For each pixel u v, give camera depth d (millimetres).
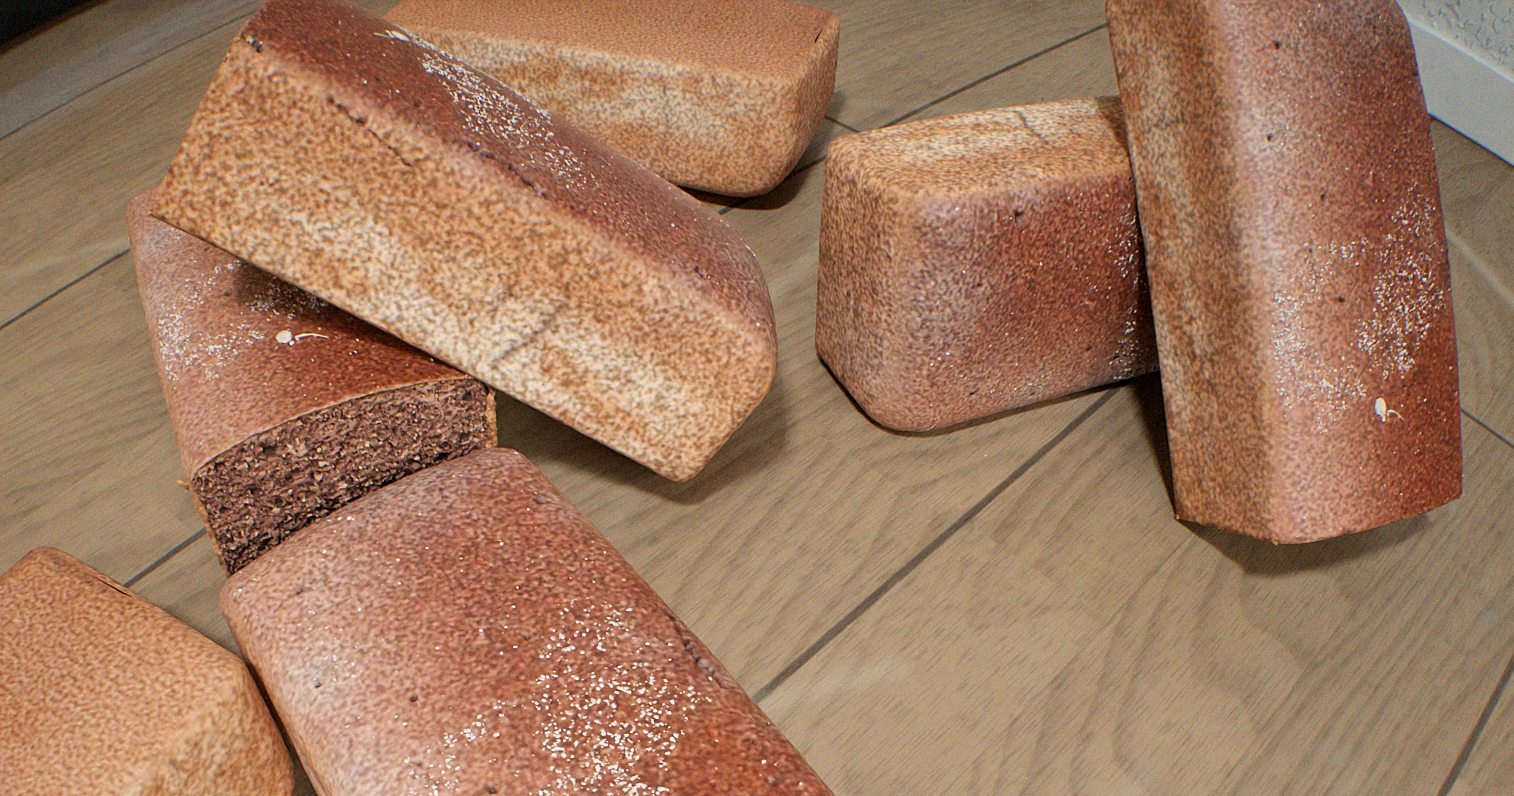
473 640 320
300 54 307
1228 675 409
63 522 435
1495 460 478
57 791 292
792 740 391
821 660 407
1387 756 394
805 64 492
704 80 485
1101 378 468
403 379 375
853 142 405
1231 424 395
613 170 378
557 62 495
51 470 449
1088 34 666
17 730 303
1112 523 444
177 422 377
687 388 388
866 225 402
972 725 395
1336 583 434
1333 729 399
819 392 475
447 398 385
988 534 438
